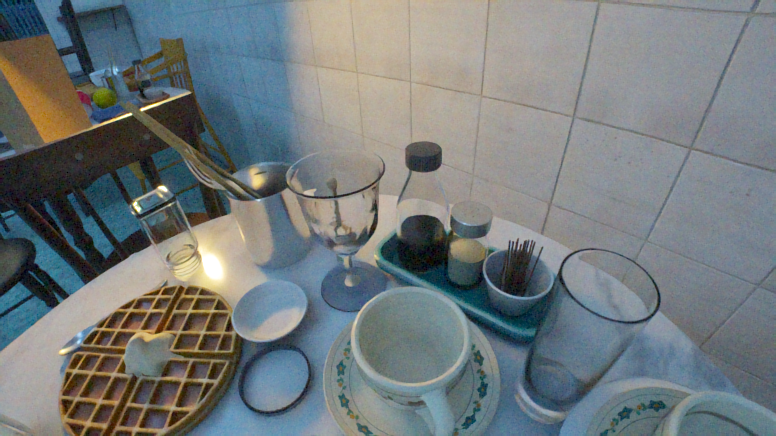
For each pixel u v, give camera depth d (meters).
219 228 0.456
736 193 0.445
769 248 0.439
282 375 0.278
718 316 0.537
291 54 1.113
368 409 0.242
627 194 0.576
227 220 0.471
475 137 0.763
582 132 0.587
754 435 0.153
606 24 0.477
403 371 0.256
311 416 0.248
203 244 0.429
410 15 0.723
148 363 0.261
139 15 2.272
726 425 0.162
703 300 0.547
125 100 1.150
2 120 0.695
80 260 0.578
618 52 0.484
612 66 0.500
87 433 0.219
